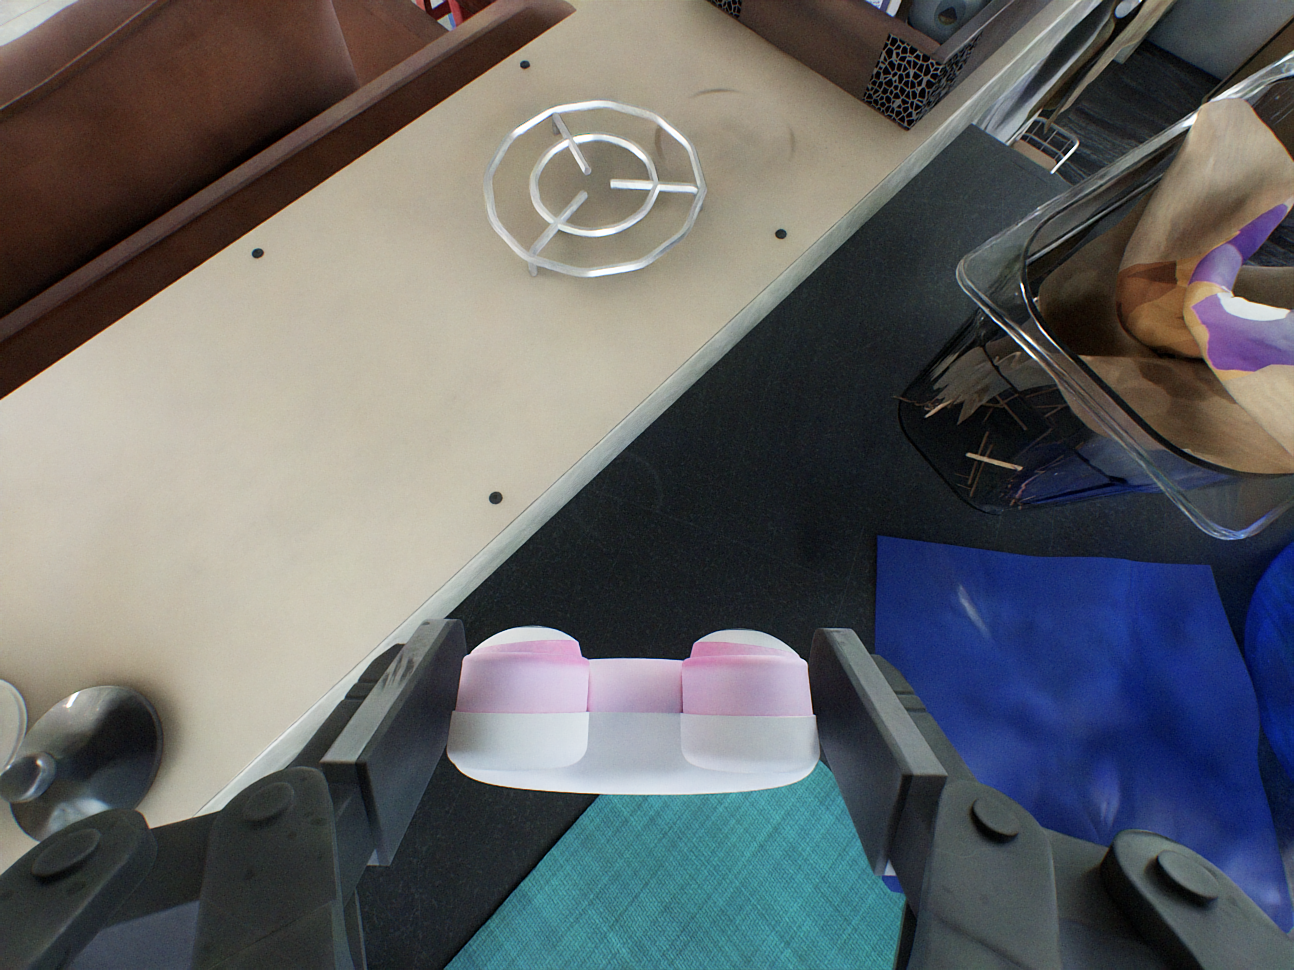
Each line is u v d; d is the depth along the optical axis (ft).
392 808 0.250
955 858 0.188
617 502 1.125
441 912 0.908
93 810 0.774
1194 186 0.794
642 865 0.920
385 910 0.909
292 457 0.984
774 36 1.284
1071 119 4.997
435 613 0.991
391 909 0.909
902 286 1.284
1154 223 0.832
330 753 0.228
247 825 0.193
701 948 0.884
